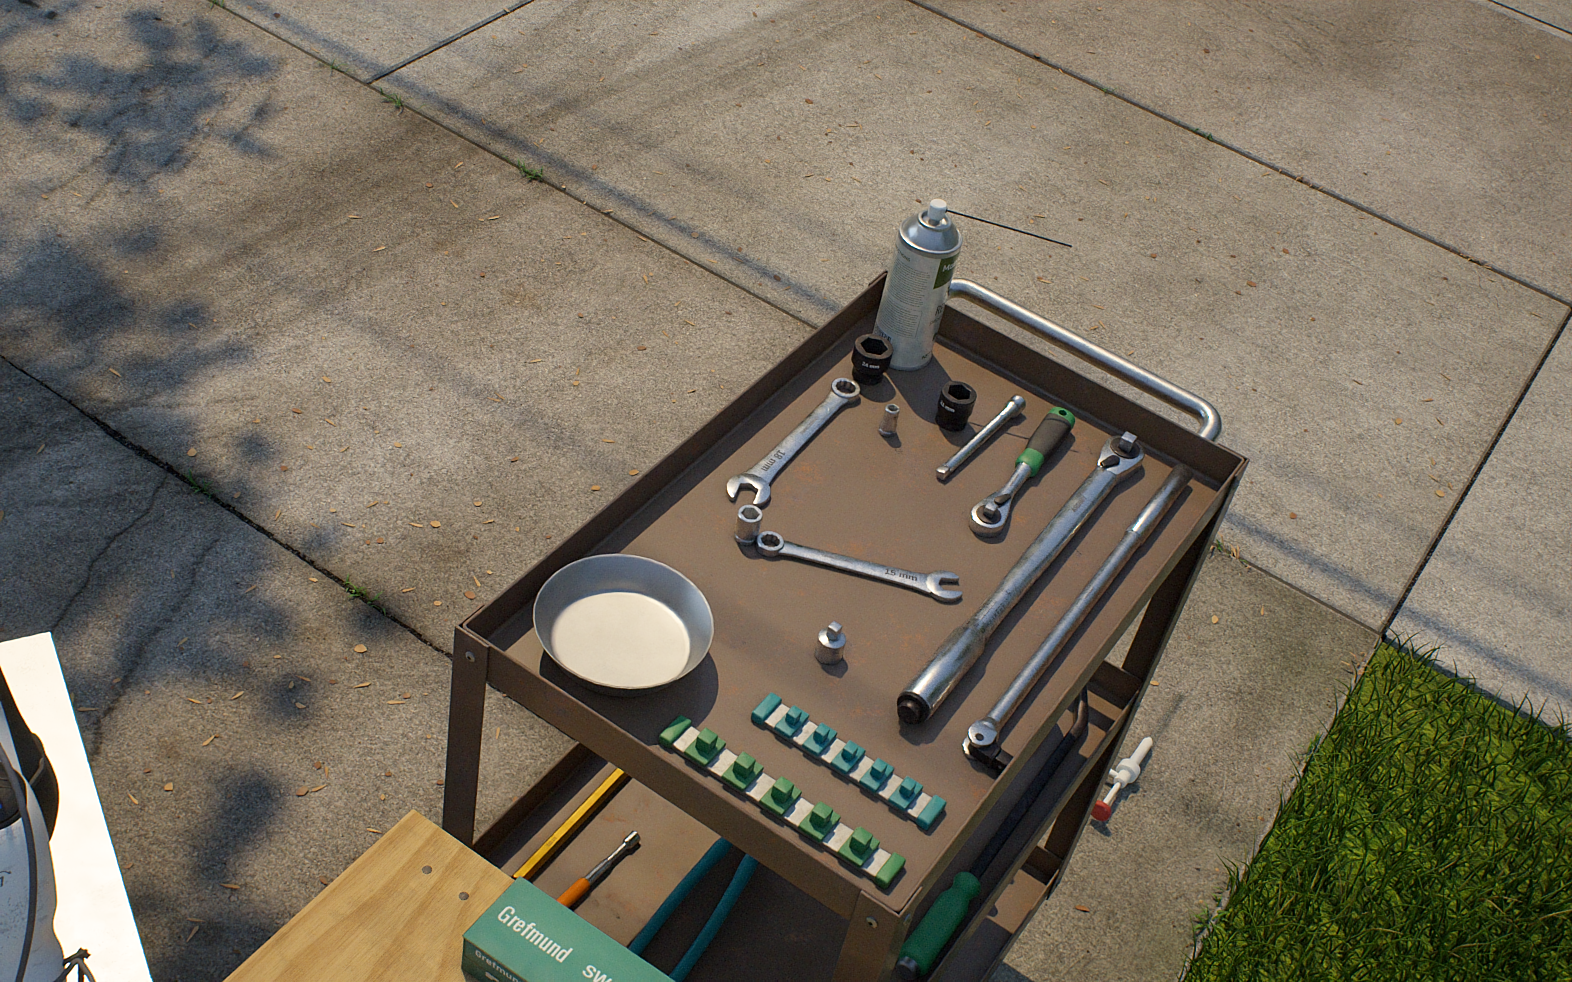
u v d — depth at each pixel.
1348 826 2.556
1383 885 2.481
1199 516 1.716
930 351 1.878
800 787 1.460
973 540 1.704
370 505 2.743
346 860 2.284
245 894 2.227
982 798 1.428
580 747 1.836
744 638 1.568
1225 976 2.331
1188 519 1.774
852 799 1.459
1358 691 2.785
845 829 1.429
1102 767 2.117
